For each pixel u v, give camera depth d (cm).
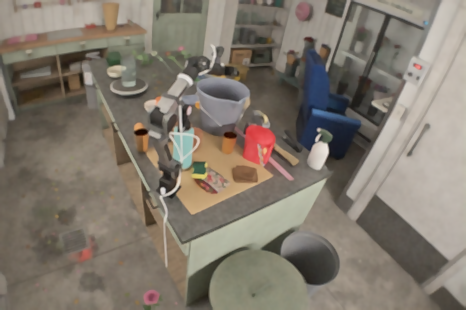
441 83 147.4
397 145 186.3
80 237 186.4
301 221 179.7
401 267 205.6
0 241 165.8
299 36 466.6
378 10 269.5
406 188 188.8
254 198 124.9
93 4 311.5
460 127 143.3
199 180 126.8
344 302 176.9
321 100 271.9
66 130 283.4
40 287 149.4
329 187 276.4
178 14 391.9
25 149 247.9
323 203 256.4
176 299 165.0
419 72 153.3
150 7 359.4
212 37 453.8
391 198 202.4
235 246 139.7
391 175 198.1
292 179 139.3
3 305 118.7
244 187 129.6
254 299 116.1
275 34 507.0
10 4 247.6
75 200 212.1
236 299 115.4
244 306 112.9
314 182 142.0
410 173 183.3
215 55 103.2
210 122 151.1
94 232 192.5
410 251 194.7
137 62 234.4
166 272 179.1
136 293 162.9
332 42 413.2
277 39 506.8
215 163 140.0
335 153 307.0
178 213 111.4
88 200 214.9
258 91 435.9
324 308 172.2
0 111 236.2
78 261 171.2
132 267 177.1
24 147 249.9
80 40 287.9
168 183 112.5
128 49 333.0
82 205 209.7
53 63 327.0
